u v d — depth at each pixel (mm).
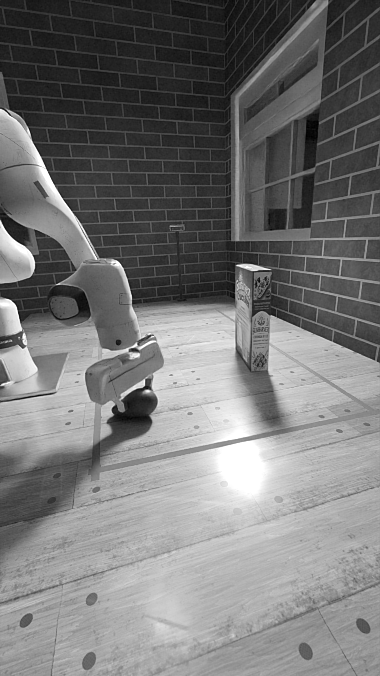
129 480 509
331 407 693
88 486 500
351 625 308
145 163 1925
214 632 308
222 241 2229
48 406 754
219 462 540
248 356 902
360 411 672
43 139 1733
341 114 1099
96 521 437
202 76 1876
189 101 1896
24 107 1666
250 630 308
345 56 1050
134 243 2049
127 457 563
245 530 413
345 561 368
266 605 328
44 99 1681
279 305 1665
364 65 986
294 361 951
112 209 1947
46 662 292
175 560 379
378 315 1064
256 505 450
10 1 1527
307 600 331
